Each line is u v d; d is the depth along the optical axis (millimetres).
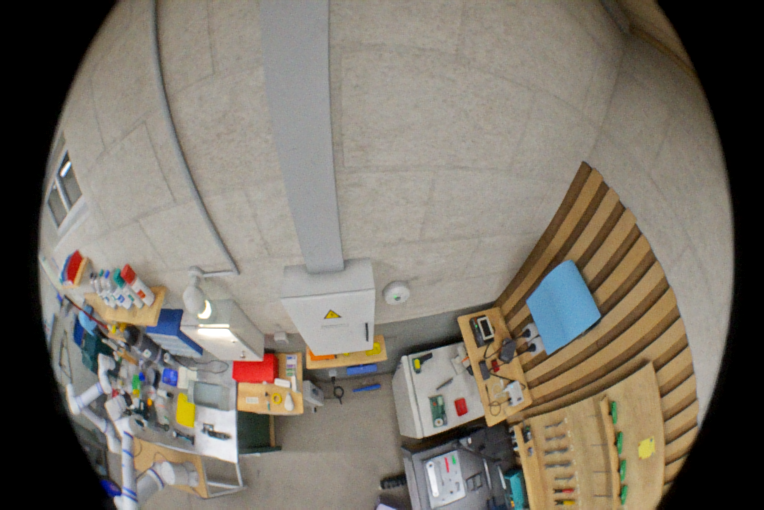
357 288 651
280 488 1217
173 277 582
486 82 375
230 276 654
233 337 712
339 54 308
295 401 1056
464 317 1141
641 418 199
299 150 389
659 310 245
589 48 255
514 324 1048
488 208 663
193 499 739
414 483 945
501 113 432
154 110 222
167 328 647
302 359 1358
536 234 829
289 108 325
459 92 392
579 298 506
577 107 405
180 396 863
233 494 1014
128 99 150
